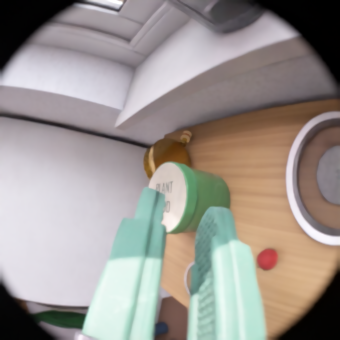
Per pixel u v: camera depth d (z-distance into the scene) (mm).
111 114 337
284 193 157
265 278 150
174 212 187
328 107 111
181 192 183
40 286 351
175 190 192
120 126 317
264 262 137
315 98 138
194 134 299
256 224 179
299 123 146
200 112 278
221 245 63
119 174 508
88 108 310
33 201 368
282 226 151
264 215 173
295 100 164
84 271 441
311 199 128
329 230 99
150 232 60
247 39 90
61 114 345
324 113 114
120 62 294
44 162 386
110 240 492
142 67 272
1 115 320
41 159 381
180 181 187
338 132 103
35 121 396
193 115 295
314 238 111
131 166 528
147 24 189
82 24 185
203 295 58
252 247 176
